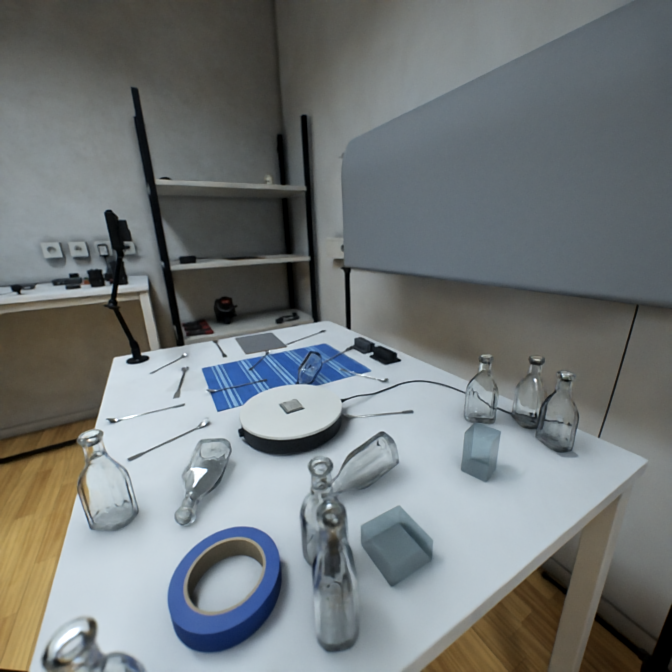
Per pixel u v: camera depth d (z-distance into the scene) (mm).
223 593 345
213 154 2139
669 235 506
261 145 2271
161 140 1984
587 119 569
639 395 800
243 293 2457
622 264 563
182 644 303
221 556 380
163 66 1904
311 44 1805
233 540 379
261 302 2544
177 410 718
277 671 282
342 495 470
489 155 735
